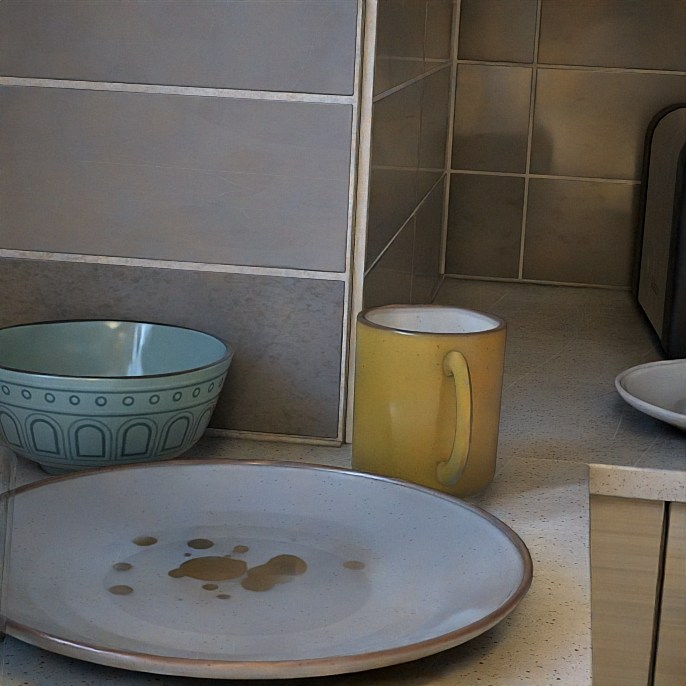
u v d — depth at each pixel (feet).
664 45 4.929
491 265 5.149
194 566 2.433
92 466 2.847
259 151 3.115
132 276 3.205
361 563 2.488
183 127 3.126
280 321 3.180
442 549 2.507
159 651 2.115
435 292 4.851
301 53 3.063
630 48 4.945
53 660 2.151
